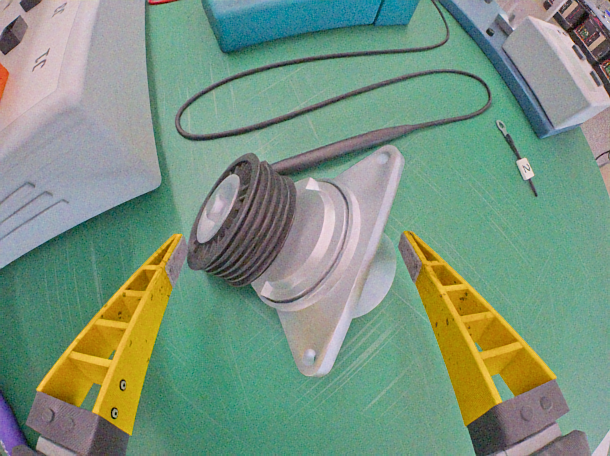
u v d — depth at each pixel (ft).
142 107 0.455
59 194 0.334
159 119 0.550
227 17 0.485
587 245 0.628
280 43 0.625
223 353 0.475
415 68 0.656
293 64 0.612
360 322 0.512
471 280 0.552
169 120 0.552
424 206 0.572
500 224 0.589
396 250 0.547
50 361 0.412
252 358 0.479
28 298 0.432
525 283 0.568
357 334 0.507
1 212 0.258
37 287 0.442
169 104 0.560
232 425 0.446
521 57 0.610
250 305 0.498
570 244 0.615
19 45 0.209
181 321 0.477
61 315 0.441
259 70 0.592
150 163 0.439
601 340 0.572
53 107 0.200
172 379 0.452
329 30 0.653
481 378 0.189
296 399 0.471
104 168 0.347
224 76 0.587
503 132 0.646
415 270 0.341
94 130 0.267
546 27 0.495
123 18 0.377
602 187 0.703
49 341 0.422
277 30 0.585
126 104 0.365
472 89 0.671
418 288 0.338
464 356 0.221
